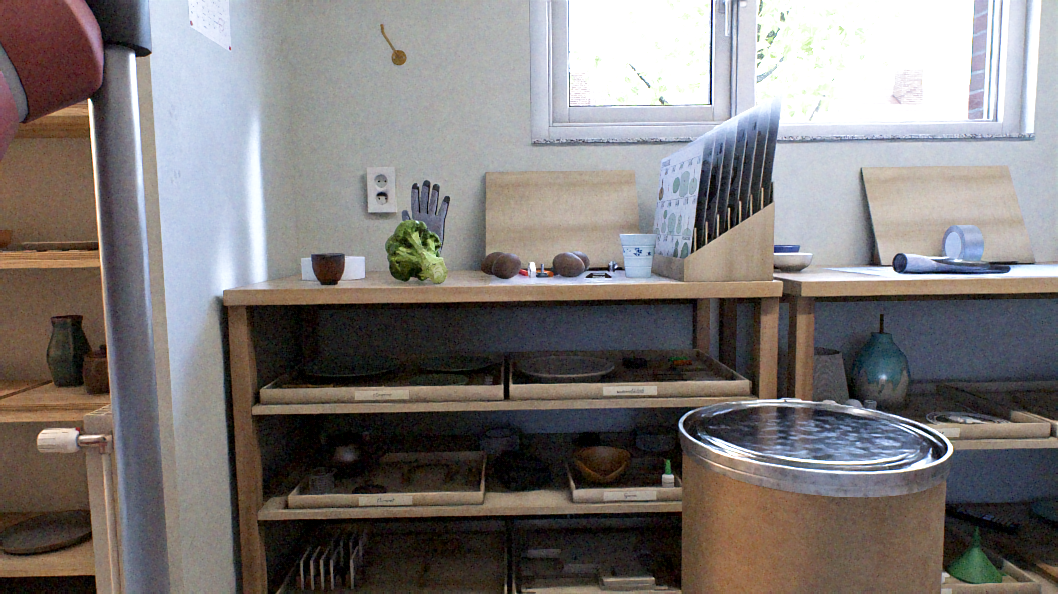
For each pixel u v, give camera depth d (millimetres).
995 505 2146
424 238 1619
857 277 1572
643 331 2110
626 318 2105
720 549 1087
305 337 2031
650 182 2067
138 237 225
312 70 2018
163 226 1270
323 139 2038
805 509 995
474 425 2129
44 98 198
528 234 1977
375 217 2063
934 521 1026
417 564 1806
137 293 226
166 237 1281
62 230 2050
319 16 2004
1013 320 2127
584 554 1771
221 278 1522
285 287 1515
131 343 225
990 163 2079
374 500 1564
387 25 2010
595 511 1561
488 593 1657
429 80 2027
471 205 2064
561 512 1559
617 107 2127
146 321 229
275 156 1888
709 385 1552
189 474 1357
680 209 1639
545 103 2093
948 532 1942
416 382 1648
